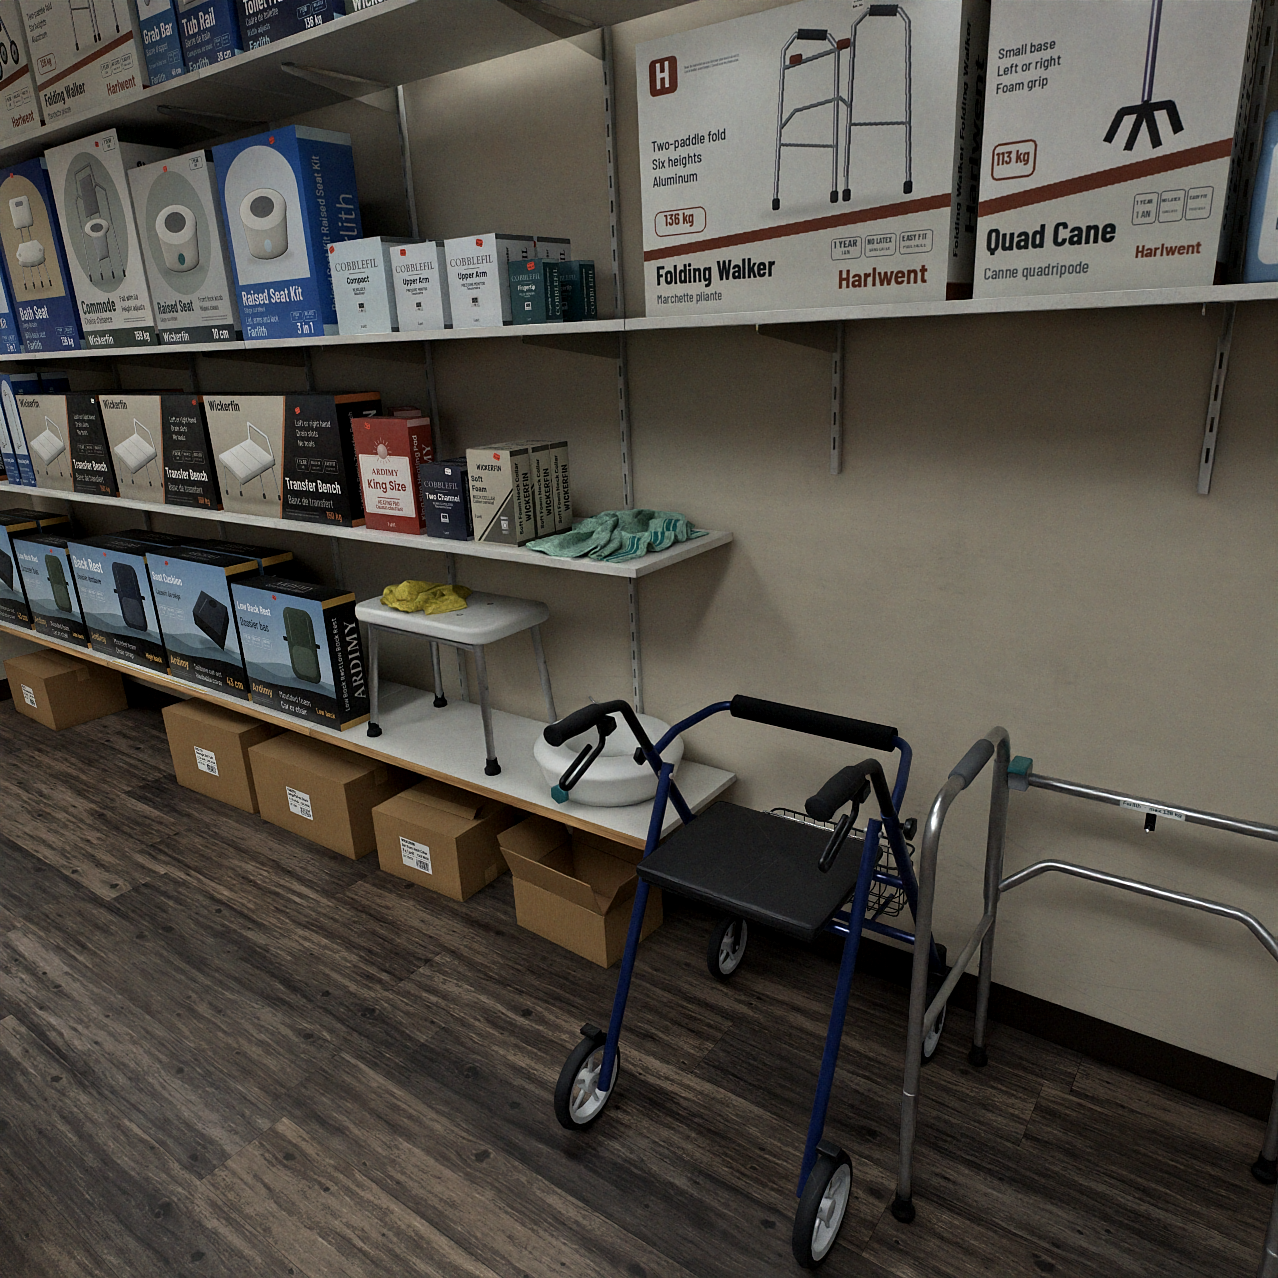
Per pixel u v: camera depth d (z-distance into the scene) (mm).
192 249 2418
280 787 2984
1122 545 1655
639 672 2394
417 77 2241
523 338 1888
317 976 2325
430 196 2373
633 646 2369
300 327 2250
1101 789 1654
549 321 1827
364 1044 2092
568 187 2124
